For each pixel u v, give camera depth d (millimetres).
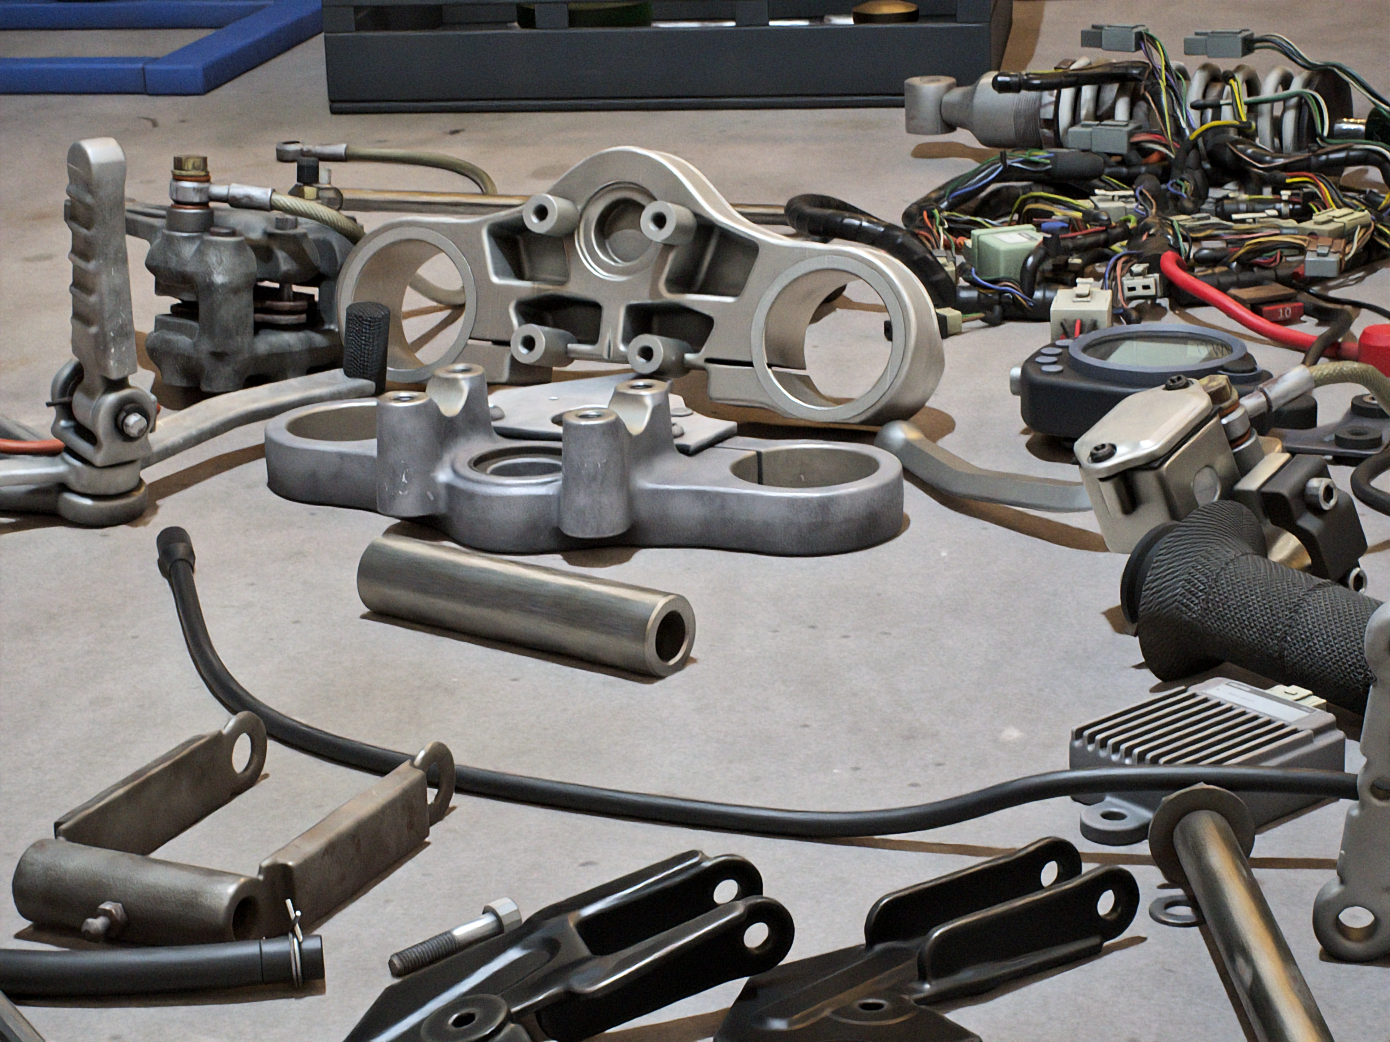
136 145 1782
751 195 1584
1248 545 903
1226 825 761
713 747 872
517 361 1196
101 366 1065
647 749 872
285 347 1233
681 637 933
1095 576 999
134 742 892
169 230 1217
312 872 763
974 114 1613
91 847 769
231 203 1214
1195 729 817
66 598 1017
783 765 857
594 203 1178
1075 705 892
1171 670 903
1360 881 721
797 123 1769
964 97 1626
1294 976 680
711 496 1033
